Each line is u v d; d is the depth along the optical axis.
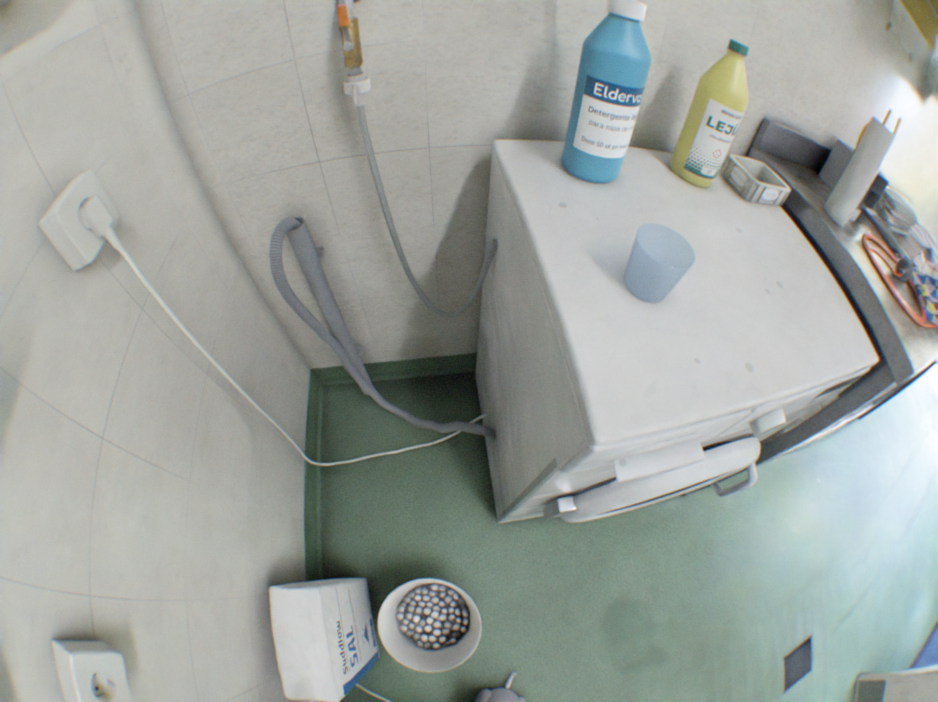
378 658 0.765
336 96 0.471
